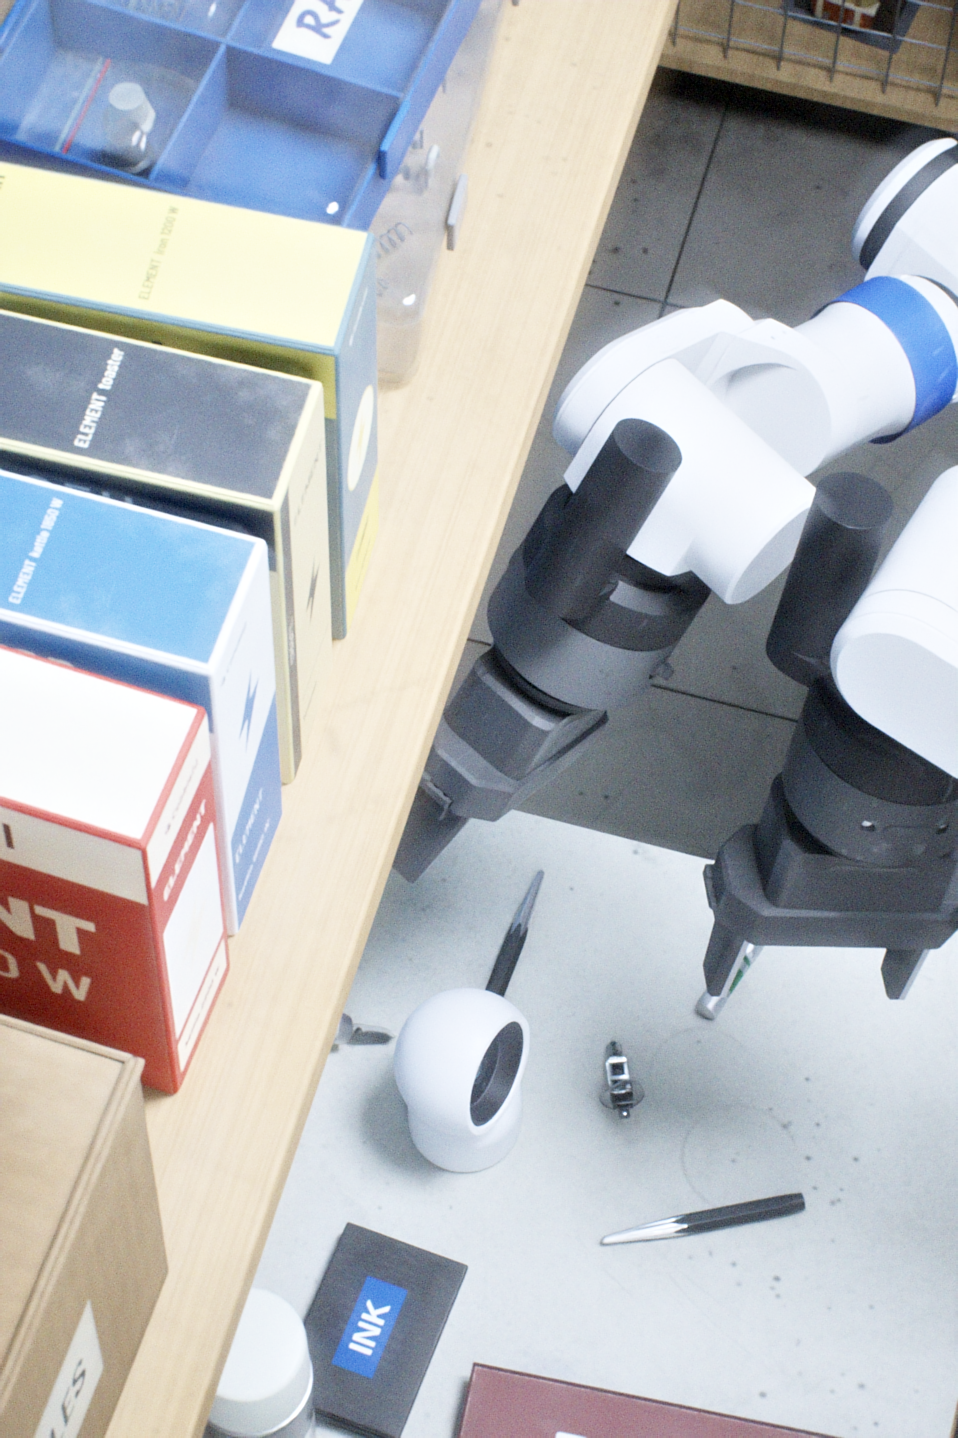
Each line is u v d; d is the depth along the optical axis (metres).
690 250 3.281
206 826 0.968
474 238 1.200
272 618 1.008
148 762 0.918
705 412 1.582
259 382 0.981
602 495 1.550
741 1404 1.785
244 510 0.964
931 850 1.555
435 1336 1.783
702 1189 1.845
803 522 1.583
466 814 1.684
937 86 3.204
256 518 0.966
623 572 1.609
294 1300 1.809
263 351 0.994
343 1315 1.788
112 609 0.942
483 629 3.063
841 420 1.650
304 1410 1.625
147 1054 1.015
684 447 1.572
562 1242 1.828
